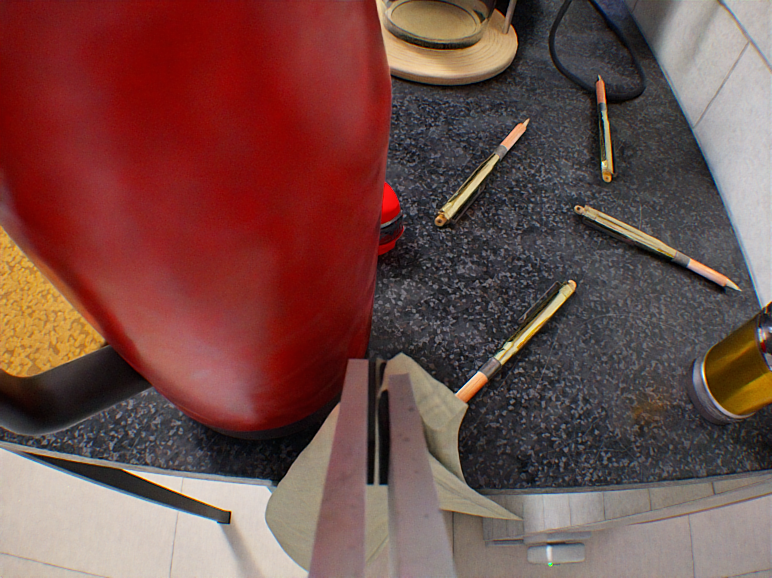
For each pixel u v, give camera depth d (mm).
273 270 115
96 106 70
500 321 286
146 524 983
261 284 117
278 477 234
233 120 82
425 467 88
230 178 89
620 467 246
